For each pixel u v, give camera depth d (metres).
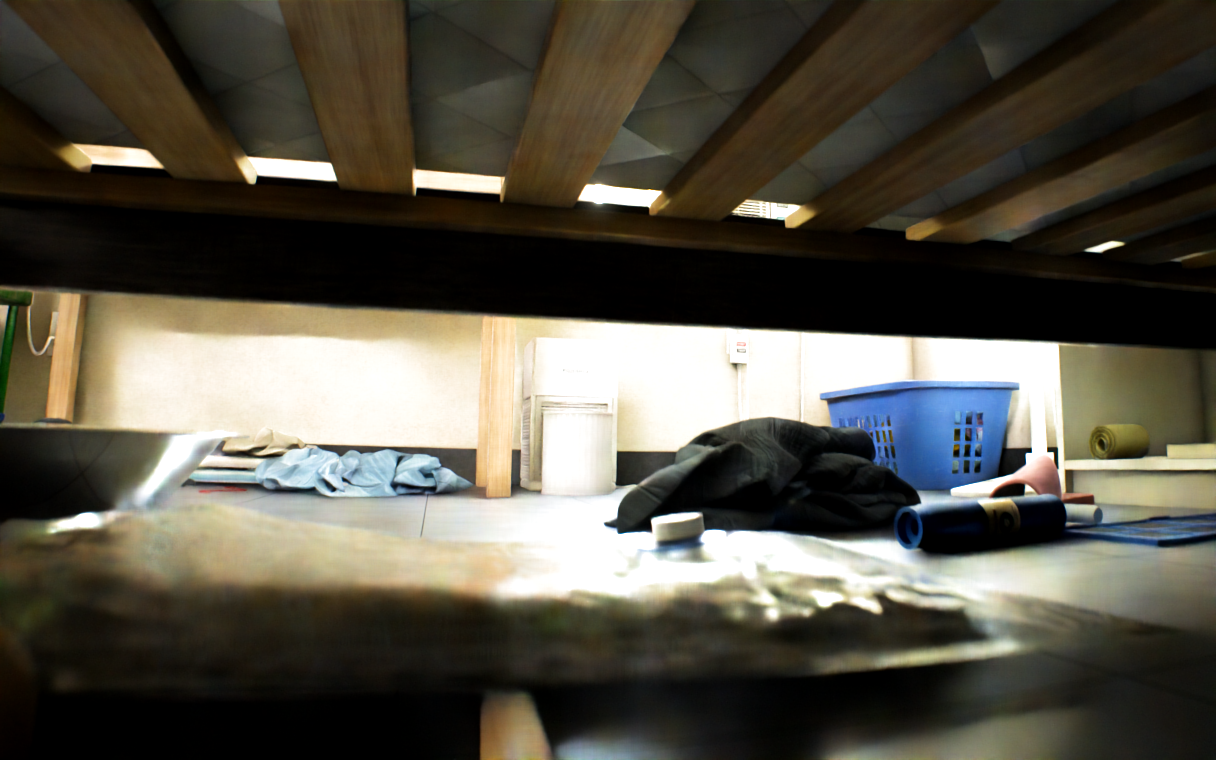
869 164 0.666
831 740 0.281
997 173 0.692
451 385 2.296
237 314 2.145
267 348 2.156
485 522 1.139
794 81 0.481
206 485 1.729
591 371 2.136
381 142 0.572
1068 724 0.286
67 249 0.624
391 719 0.294
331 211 0.671
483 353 2.244
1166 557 0.702
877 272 0.855
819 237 0.809
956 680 0.353
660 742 0.281
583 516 1.285
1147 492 1.304
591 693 0.340
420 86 0.525
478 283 0.728
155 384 2.048
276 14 0.426
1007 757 0.257
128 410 2.016
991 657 0.391
